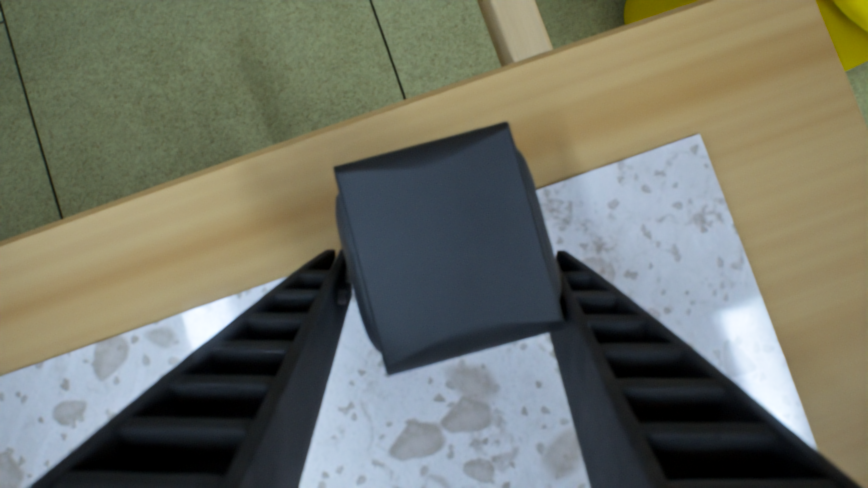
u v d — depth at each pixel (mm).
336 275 92
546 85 130
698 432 55
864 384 125
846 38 510
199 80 888
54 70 890
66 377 126
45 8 897
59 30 894
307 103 884
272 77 887
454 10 892
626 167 128
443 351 77
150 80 888
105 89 888
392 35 890
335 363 126
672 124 129
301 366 69
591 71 130
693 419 64
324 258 100
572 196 128
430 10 892
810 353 126
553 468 124
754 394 125
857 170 128
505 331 77
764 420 57
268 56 889
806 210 128
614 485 58
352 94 885
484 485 124
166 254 128
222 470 58
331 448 124
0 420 125
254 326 78
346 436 125
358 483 124
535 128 129
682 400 63
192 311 126
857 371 125
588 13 890
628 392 62
